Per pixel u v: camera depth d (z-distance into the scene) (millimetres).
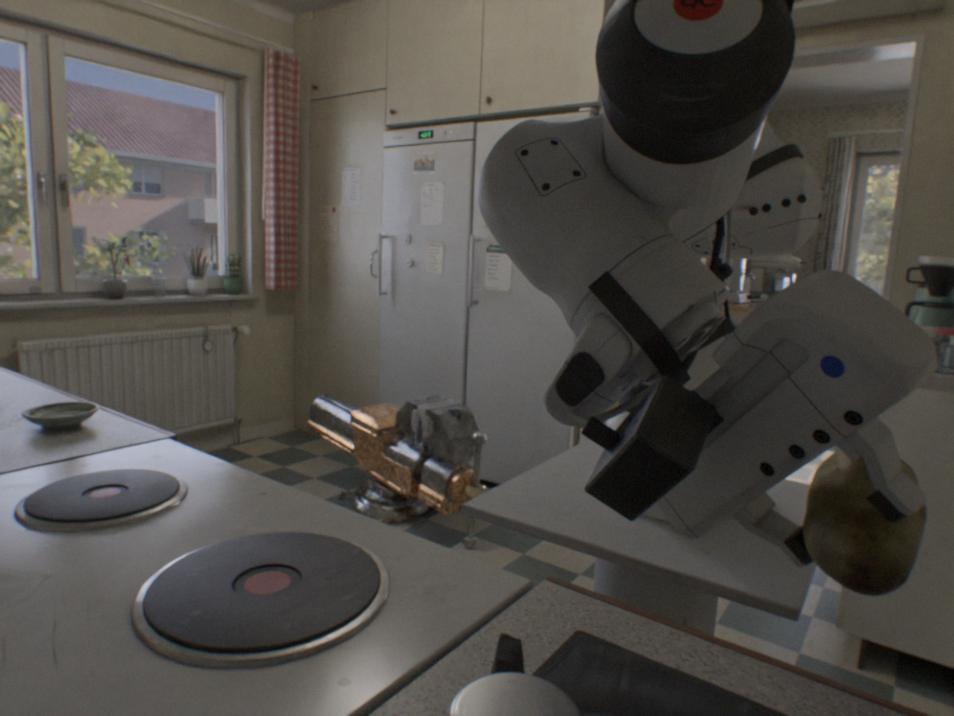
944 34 2420
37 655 413
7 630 438
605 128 385
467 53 3006
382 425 2751
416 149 3216
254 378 3794
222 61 3376
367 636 451
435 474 2529
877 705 399
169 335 3247
